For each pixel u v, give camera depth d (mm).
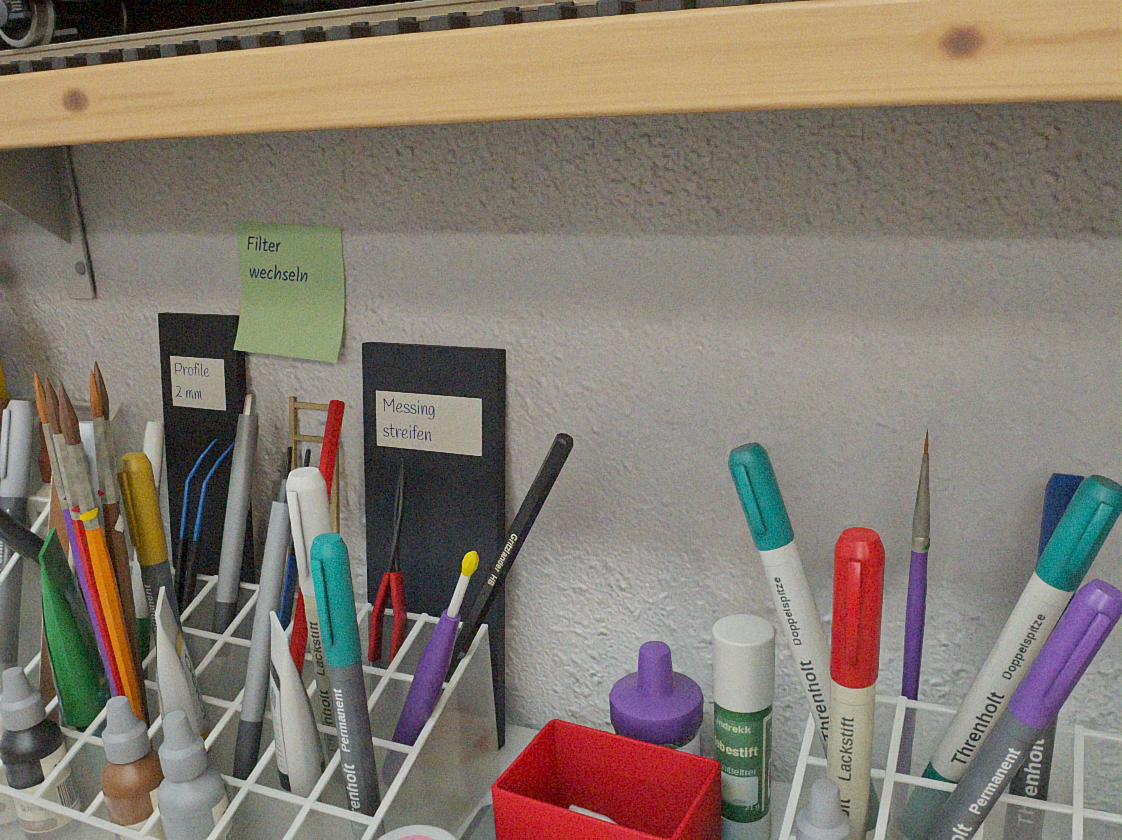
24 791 414
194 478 529
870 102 209
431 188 443
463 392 456
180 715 375
